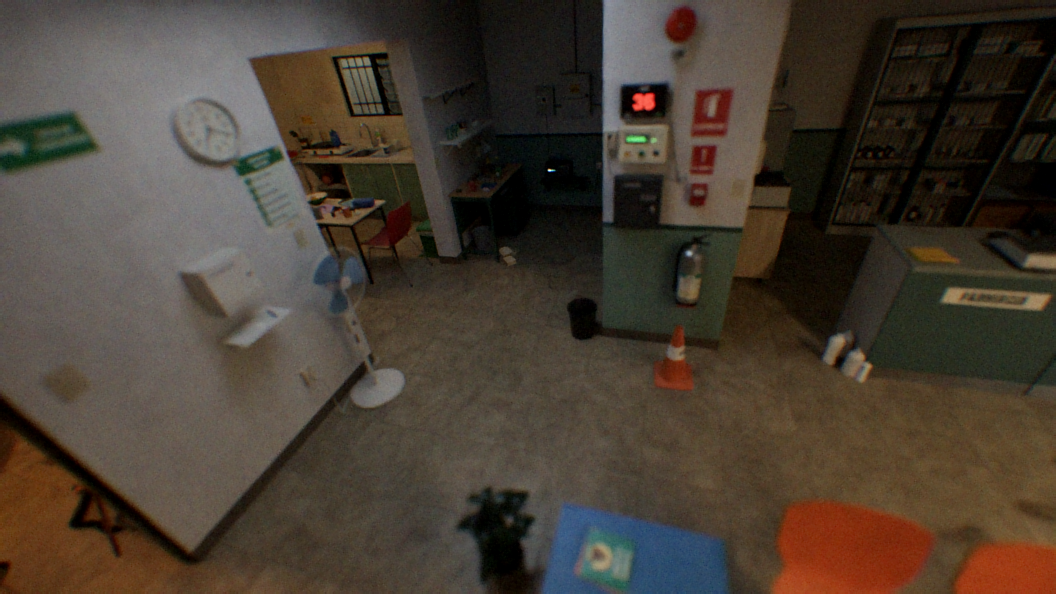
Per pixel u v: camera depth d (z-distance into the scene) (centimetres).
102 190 165.9
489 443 264.1
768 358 306.3
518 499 184.4
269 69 557.1
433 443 267.5
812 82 412.8
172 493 200.9
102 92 163.3
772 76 212.7
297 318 262.1
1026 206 397.7
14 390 147.7
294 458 266.5
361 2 290.5
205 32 196.8
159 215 185.5
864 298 286.7
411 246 515.0
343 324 301.5
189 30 190.3
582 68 462.3
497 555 175.3
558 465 247.2
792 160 456.5
